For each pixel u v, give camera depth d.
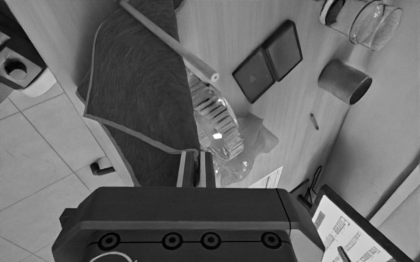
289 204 0.121
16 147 1.106
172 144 0.207
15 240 1.403
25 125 1.073
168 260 0.095
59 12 0.273
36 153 1.175
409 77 0.722
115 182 1.582
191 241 0.103
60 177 1.328
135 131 0.239
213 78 0.183
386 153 0.903
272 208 0.118
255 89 0.544
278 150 0.804
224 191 0.127
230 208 0.117
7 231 1.337
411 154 0.826
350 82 0.612
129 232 0.105
